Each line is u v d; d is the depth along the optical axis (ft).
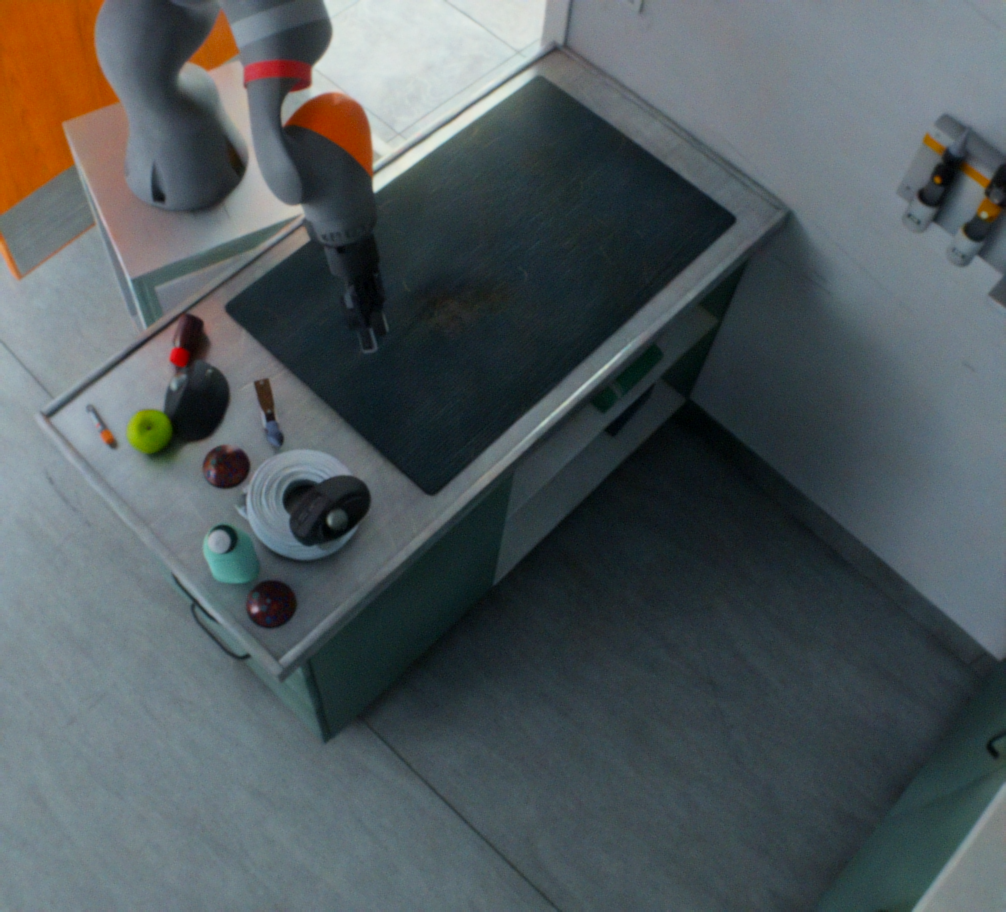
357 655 6.708
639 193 6.874
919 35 5.421
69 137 7.070
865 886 6.610
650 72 7.024
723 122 6.862
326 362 6.166
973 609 8.241
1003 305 5.697
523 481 7.367
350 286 5.466
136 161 6.700
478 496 5.933
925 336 6.810
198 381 5.888
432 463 5.950
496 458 6.016
